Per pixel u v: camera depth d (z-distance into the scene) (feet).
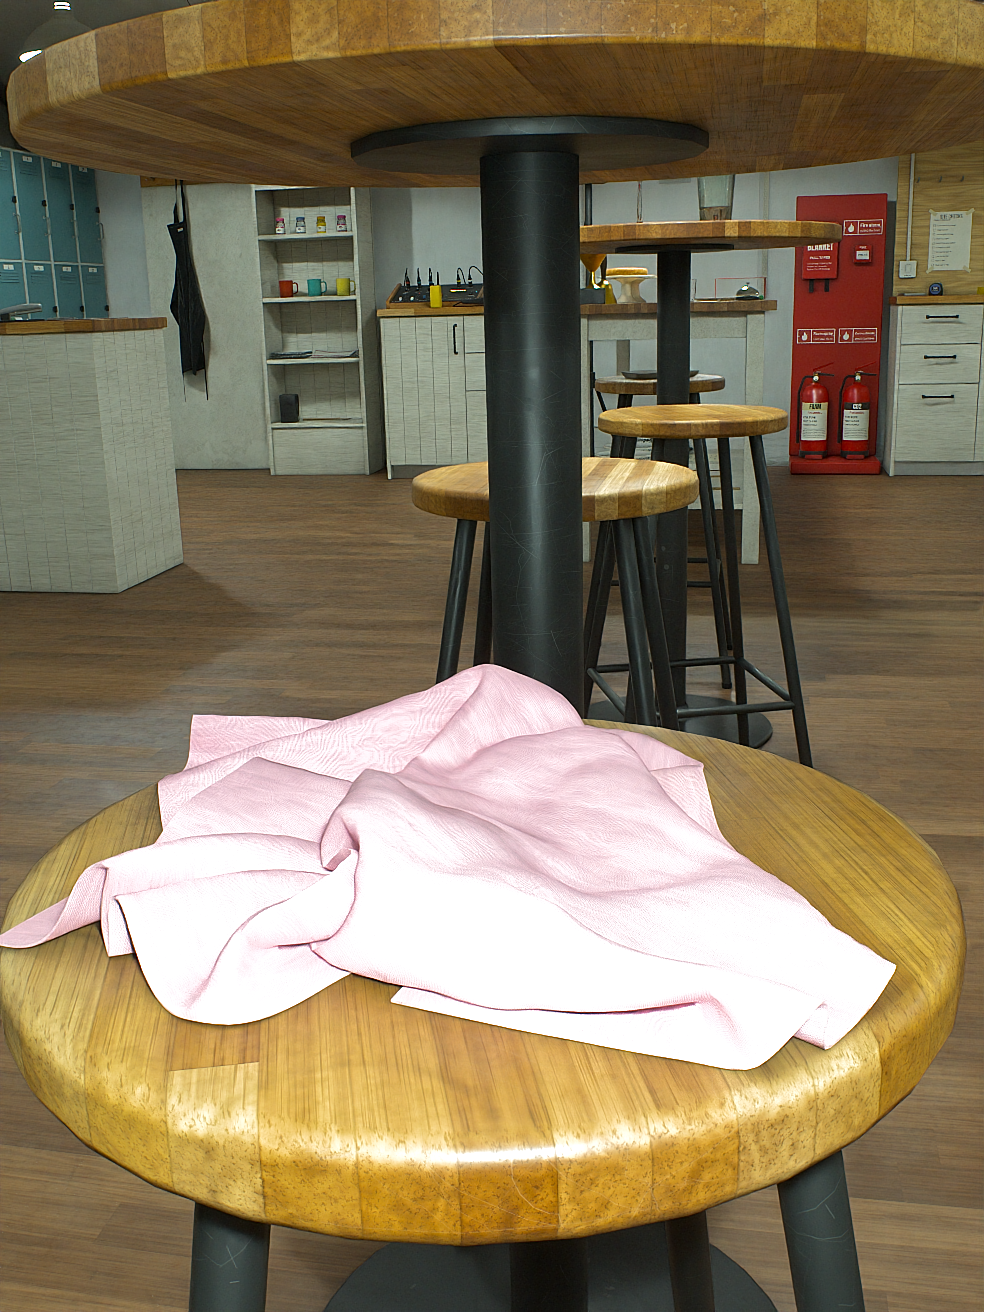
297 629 12.382
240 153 2.813
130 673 11.026
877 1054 1.052
